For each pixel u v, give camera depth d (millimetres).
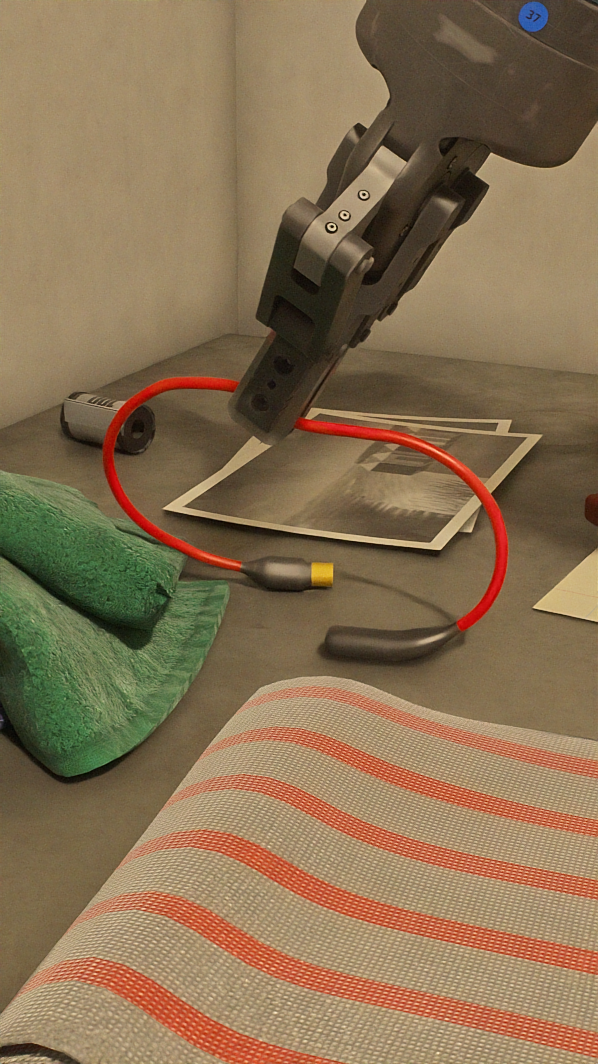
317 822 384
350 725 428
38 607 435
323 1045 312
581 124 409
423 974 337
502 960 343
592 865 380
